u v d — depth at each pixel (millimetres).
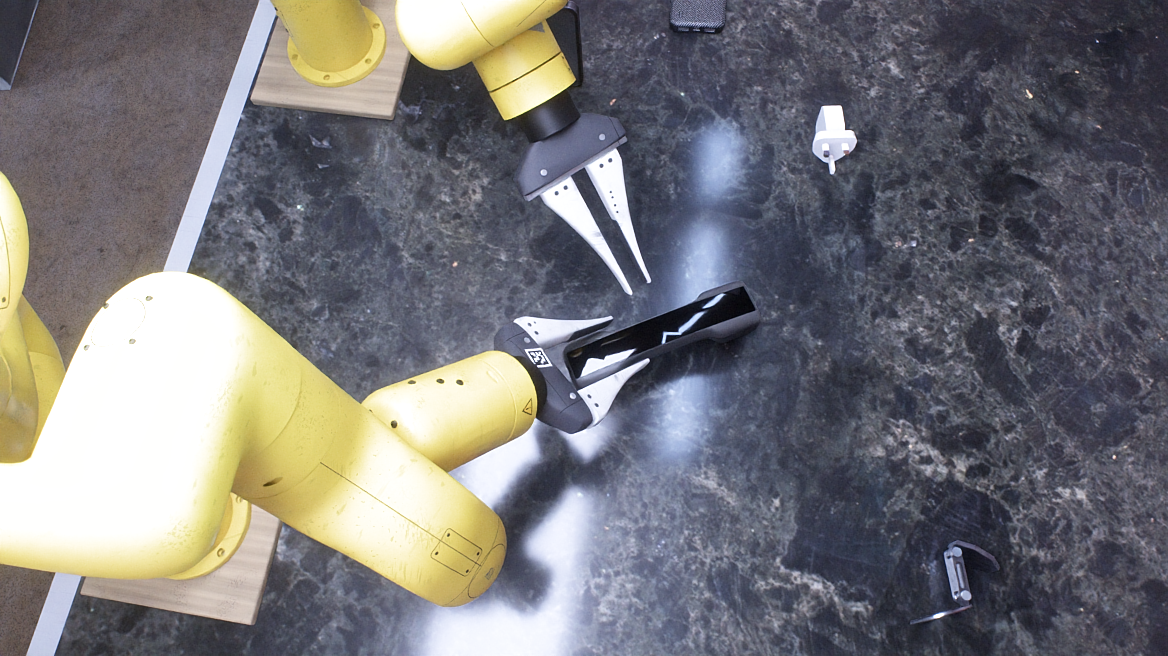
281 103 1029
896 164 968
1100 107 980
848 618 803
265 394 411
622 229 798
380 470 500
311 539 856
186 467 358
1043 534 820
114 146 2080
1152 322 888
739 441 867
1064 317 895
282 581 843
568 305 929
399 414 558
